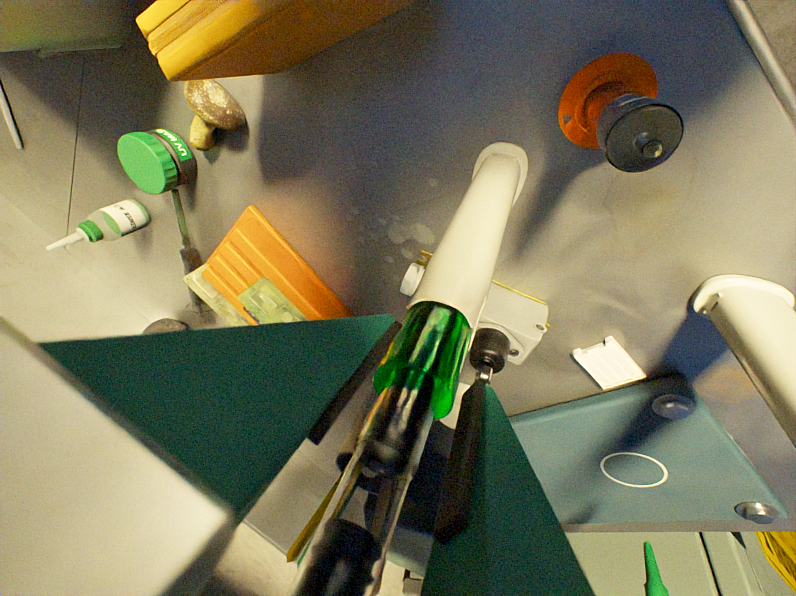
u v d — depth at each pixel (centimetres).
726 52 14.5
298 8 12.2
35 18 18.9
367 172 23.5
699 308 19.9
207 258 35.1
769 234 17.4
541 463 31.4
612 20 15.3
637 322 22.3
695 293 20.0
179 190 31.1
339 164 23.9
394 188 23.4
